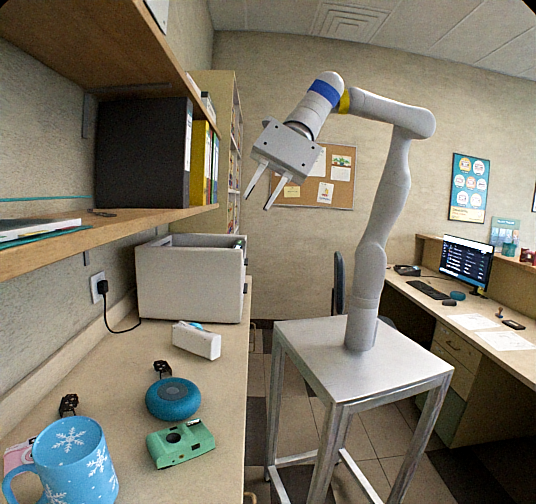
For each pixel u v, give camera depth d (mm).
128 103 719
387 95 2548
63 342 646
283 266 2899
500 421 1290
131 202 782
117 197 777
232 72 1417
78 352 688
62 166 614
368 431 1595
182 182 776
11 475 274
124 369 692
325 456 670
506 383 1227
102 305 870
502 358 1047
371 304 832
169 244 1254
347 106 640
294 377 2192
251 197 2742
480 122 2612
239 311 1001
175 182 776
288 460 1244
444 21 1888
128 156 753
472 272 1807
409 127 690
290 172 534
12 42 404
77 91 622
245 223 2794
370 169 2713
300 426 1658
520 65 2294
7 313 458
